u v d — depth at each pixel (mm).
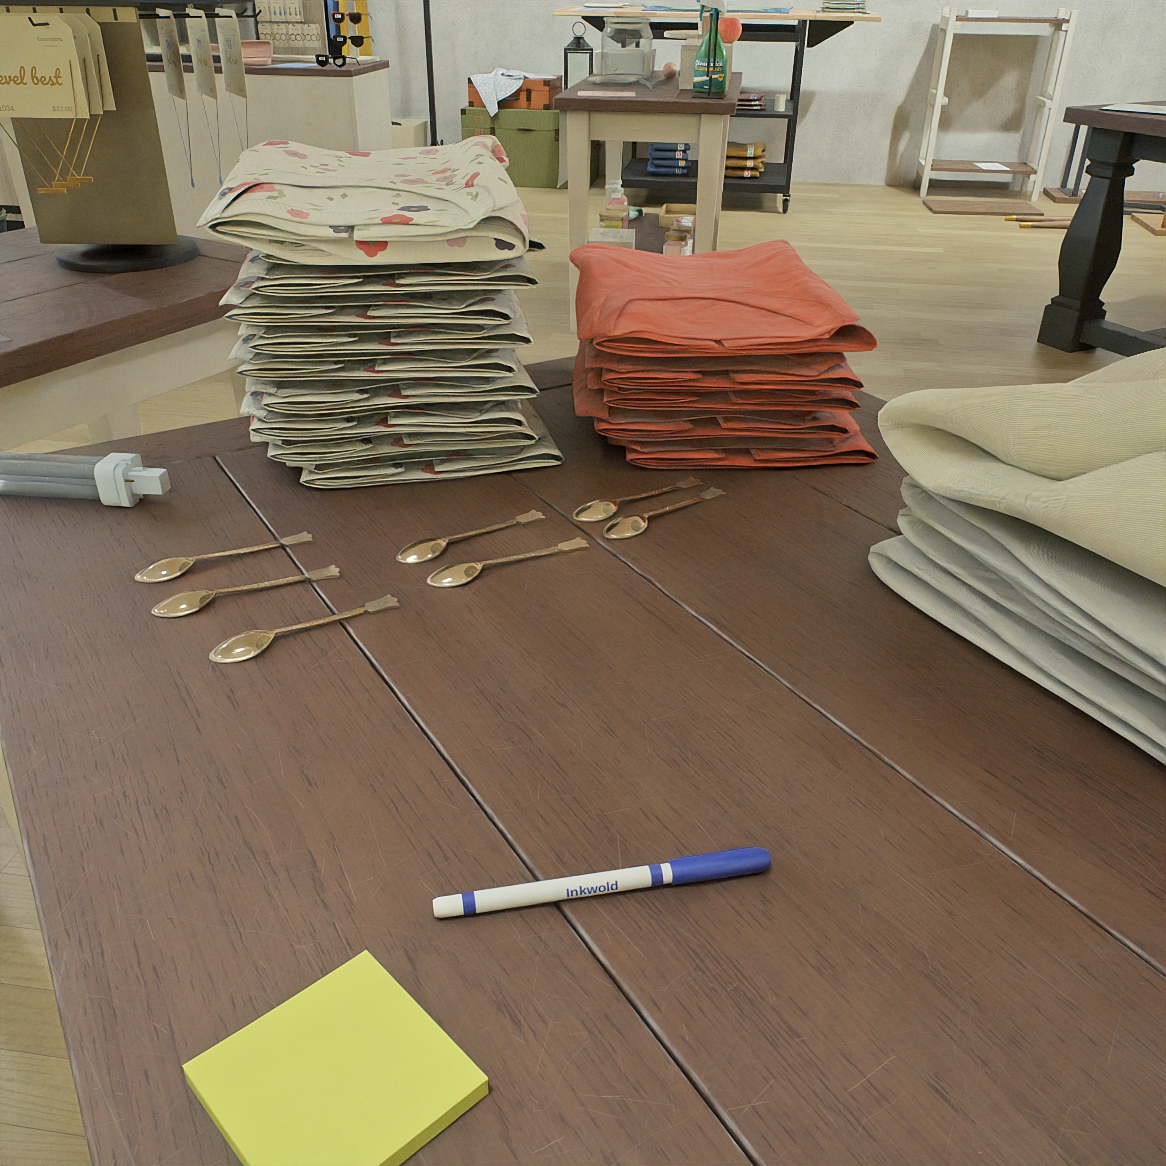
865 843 483
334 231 736
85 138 1302
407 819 494
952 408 623
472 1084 368
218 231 731
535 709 568
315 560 706
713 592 676
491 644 621
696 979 417
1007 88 5835
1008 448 609
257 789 510
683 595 672
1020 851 480
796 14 4935
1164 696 533
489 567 701
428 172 859
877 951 430
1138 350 3299
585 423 923
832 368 845
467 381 810
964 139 5991
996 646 612
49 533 735
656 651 617
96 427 1689
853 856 476
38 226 1356
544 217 5267
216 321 1369
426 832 486
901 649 622
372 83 4561
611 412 855
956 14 5698
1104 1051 391
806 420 847
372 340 780
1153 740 537
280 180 789
